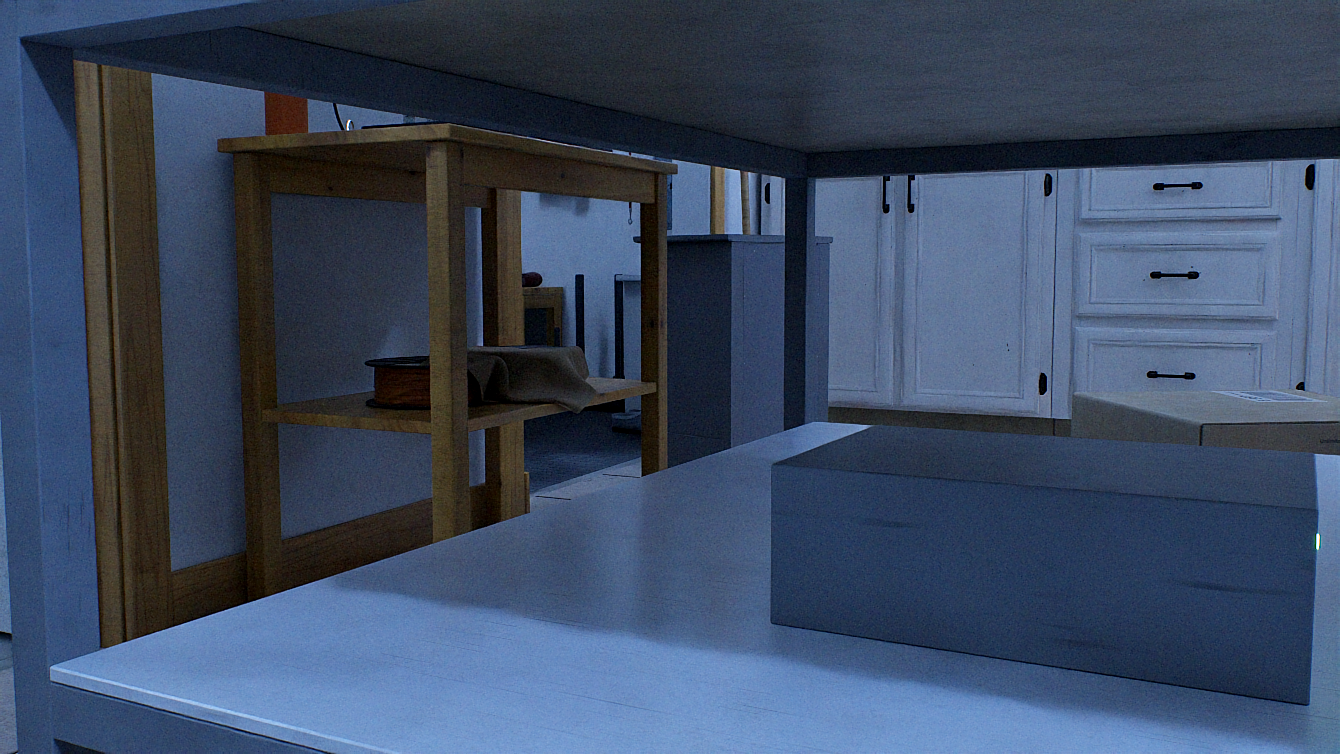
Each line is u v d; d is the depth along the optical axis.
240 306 1.764
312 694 0.826
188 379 1.722
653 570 1.160
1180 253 3.153
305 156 1.810
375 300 2.086
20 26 0.842
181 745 0.821
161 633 0.964
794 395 2.231
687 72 1.269
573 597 1.066
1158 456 1.007
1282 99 1.484
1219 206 3.097
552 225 4.699
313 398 1.956
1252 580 0.809
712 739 0.746
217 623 0.990
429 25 1.018
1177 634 0.835
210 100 1.739
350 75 1.138
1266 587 0.806
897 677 0.858
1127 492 0.848
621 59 1.188
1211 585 0.822
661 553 1.229
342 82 1.129
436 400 1.620
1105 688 0.835
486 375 1.814
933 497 0.911
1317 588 1.091
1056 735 0.752
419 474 2.217
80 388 0.899
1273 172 3.035
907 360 3.492
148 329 1.635
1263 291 3.070
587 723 0.773
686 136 1.756
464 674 0.866
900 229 3.490
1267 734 0.753
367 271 2.064
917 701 0.811
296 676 0.862
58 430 0.885
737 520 1.387
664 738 0.748
